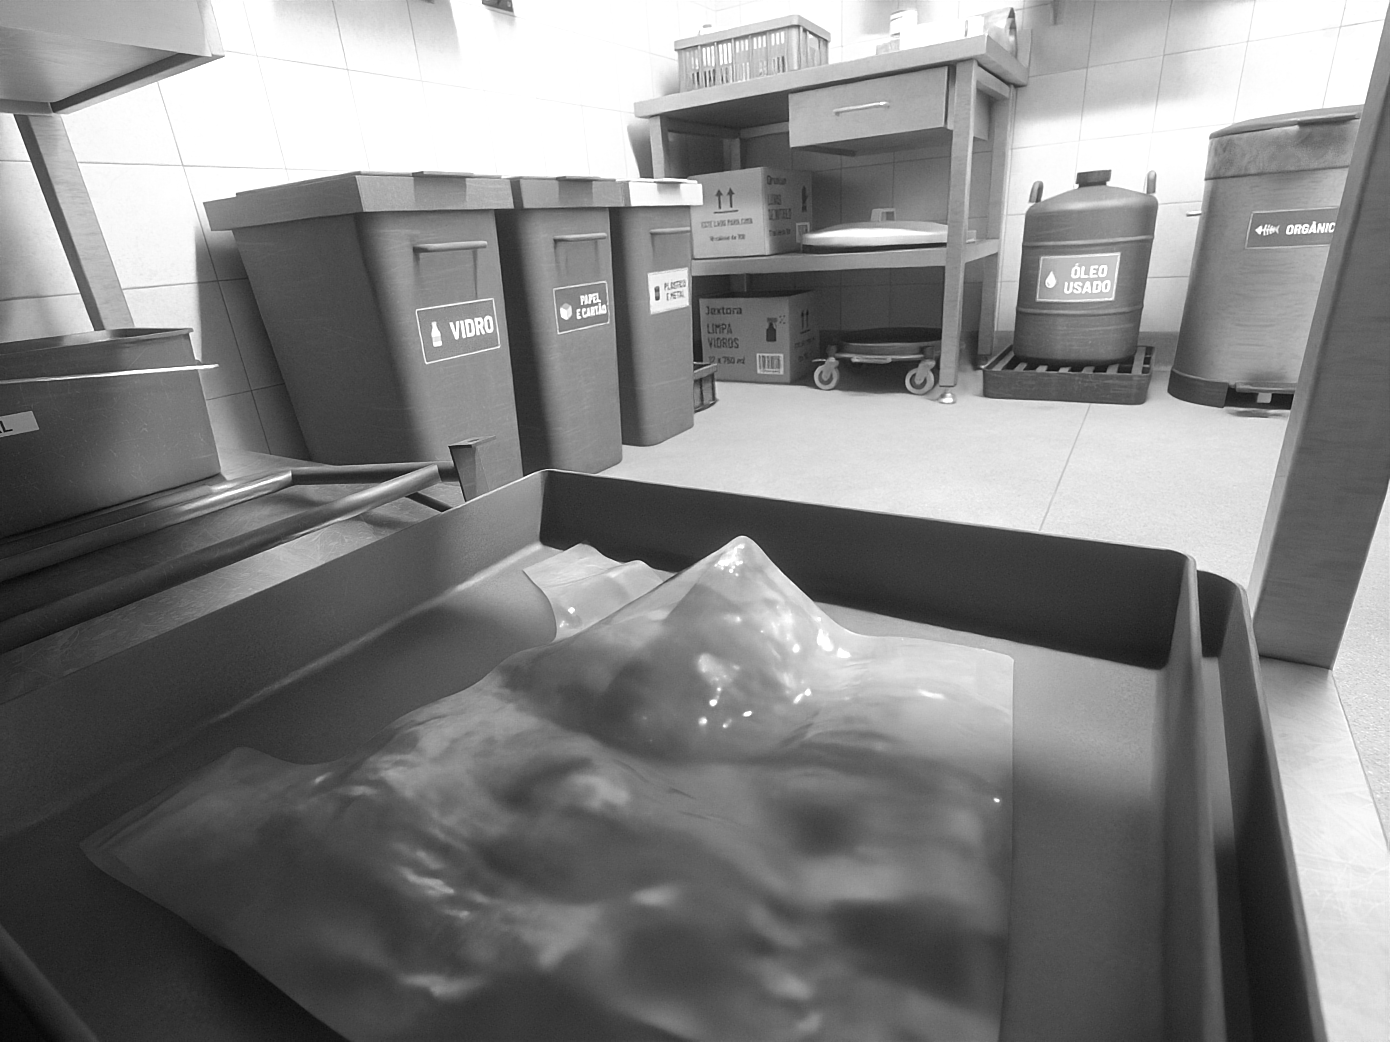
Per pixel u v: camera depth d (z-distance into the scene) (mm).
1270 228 1561
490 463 1315
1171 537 1092
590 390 1520
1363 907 260
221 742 378
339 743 370
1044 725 341
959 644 411
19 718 323
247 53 1266
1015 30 1950
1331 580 376
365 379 1184
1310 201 1508
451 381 1208
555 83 1887
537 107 1847
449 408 1214
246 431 1350
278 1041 229
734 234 2193
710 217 2214
